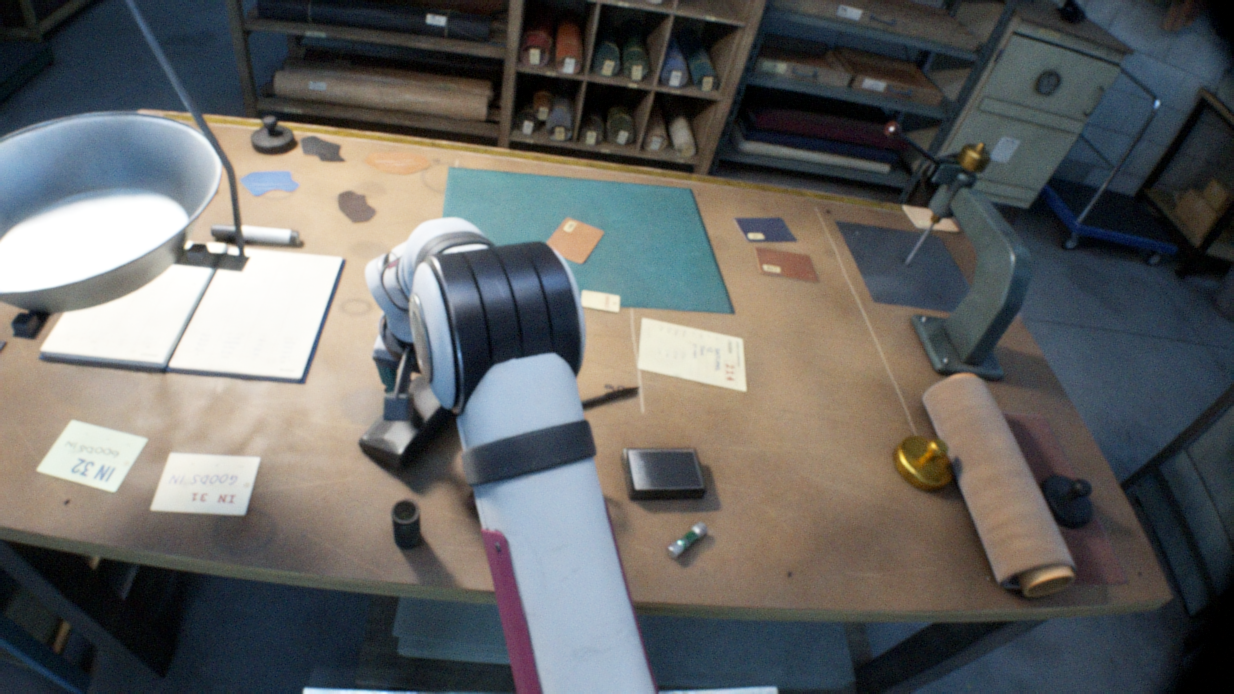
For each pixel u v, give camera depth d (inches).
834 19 94.39
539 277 10.36
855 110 115.97
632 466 28.63
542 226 41.47
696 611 25.65
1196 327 105.36
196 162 23.35
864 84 102.82
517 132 103.98
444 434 29.33
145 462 26.12
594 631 9.21
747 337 36.70
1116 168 102.59
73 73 113.26
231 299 32.96
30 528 23.17
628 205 44.53
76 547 23.69
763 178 116.77
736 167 118.24
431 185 43.11
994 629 34.77
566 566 9.37
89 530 23.62
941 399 32.73
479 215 41.39
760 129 109.56
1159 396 89.51
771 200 47.68
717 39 101.43
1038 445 33.65
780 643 48.12
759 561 26.90
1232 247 116.84
